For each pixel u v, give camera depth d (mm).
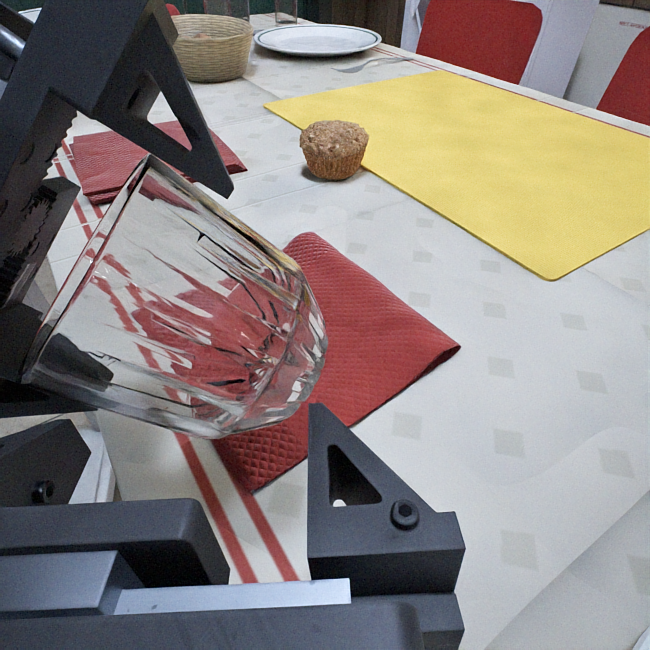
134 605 63
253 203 421
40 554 65
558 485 217
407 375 261
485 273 343
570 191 438
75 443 125
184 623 54
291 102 633
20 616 60
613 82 898
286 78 734
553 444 233
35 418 1101
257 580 185
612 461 226
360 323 289
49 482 109
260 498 212
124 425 240
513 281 335
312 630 52
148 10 92
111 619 55
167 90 106
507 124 574
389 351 270
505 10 1019
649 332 296
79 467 126
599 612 177
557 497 212
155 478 218
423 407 251
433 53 1205
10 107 91
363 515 90
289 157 499
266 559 192
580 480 218
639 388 261
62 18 87
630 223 394
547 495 213
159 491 213
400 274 341
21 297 169
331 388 257
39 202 127
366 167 474
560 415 247
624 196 431
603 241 372
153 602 63
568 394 257
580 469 223
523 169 474
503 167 477
